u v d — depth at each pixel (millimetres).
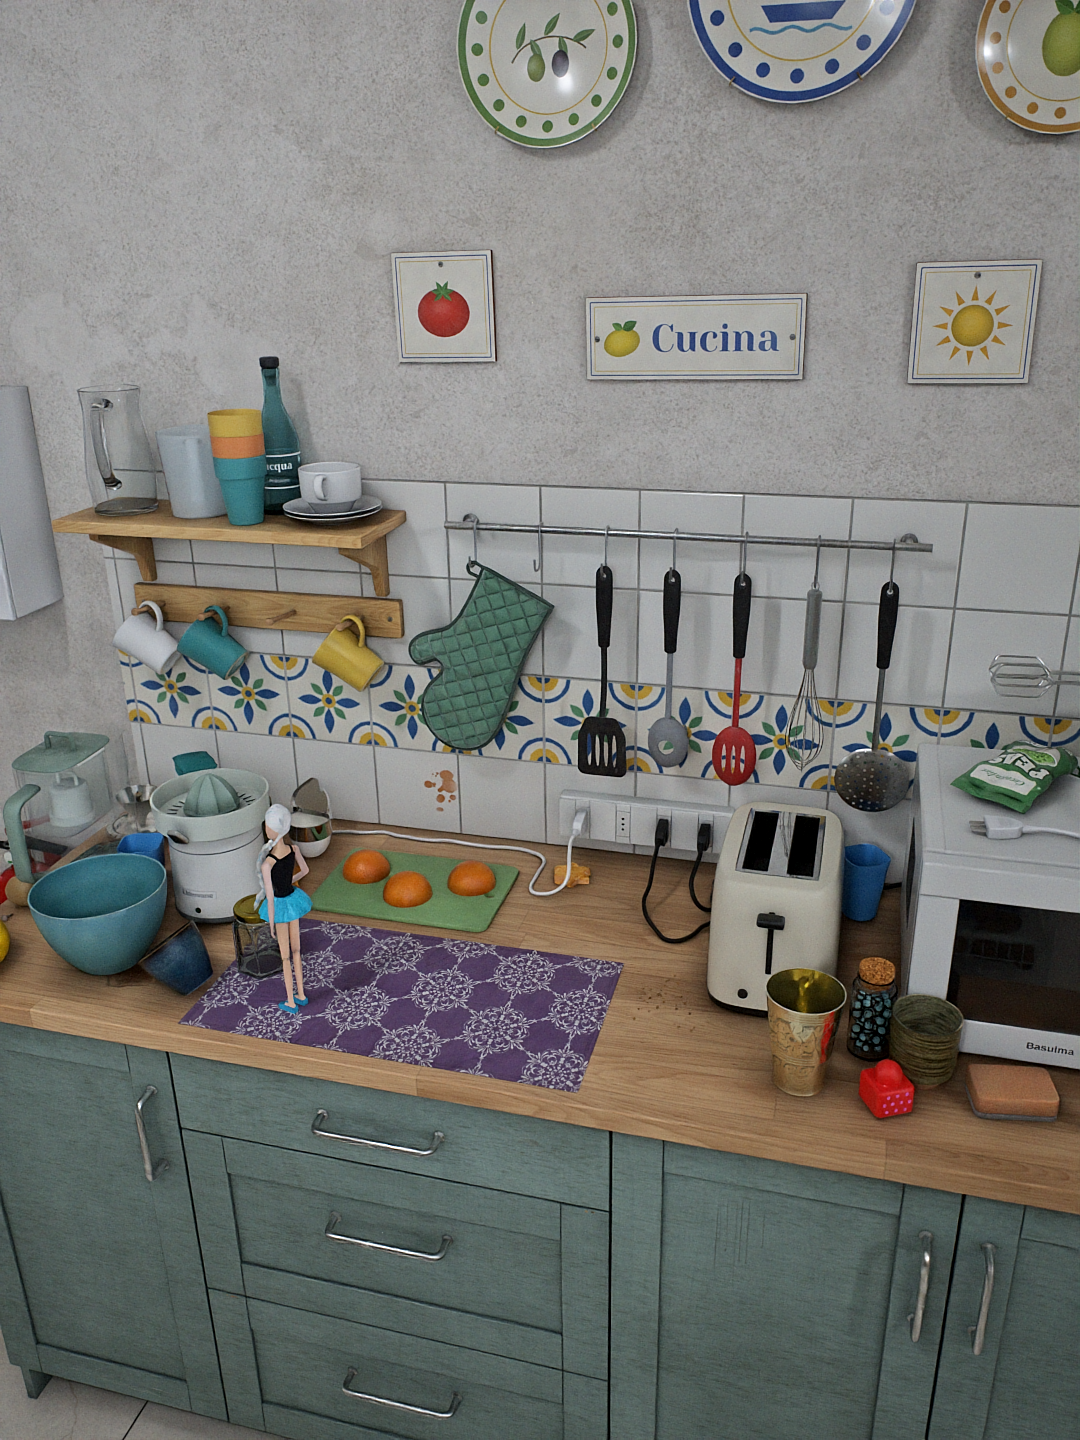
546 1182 1466
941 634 1672
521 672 1870
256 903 1518
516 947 1691
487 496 1777
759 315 1580
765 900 1467
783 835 1587
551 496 1750
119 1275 1773
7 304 1884
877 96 1459
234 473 1694
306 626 1925
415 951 1684
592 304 1633
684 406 1660
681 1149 1390
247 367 1814
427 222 1661
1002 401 1548
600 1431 1608
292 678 1987
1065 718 1667
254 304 1773
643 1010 1549
